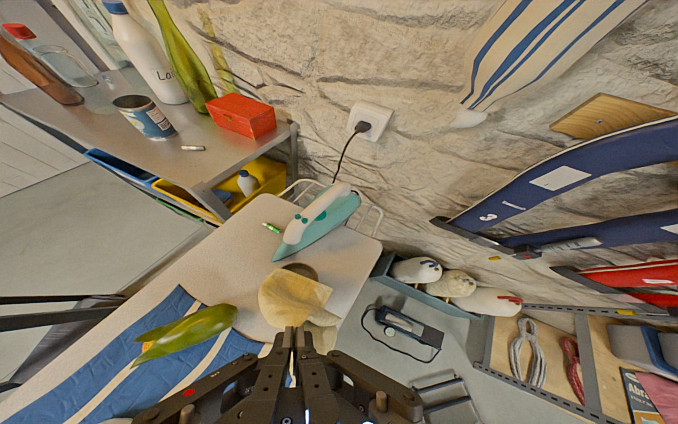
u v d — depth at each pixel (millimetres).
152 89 582
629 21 238
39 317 400
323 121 572
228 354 342
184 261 423
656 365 622
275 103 592
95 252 1170
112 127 529
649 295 550
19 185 1323
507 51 239
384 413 94
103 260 1150
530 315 1147
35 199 1319
